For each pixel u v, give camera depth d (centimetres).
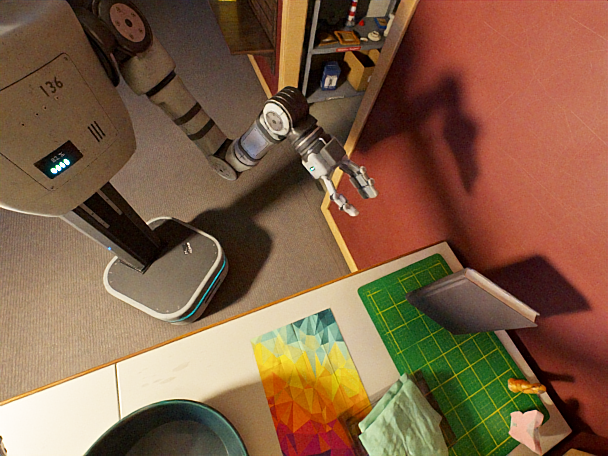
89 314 126.0
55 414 48.1
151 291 110.3
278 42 166.2
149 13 249.2
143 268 112.7
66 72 38.9
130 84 52.5
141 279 112.0
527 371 63.7
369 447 47.6
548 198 54.0
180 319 114.1
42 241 138.7
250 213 164.0
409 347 62.1
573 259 52.9
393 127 90.6
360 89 217.9
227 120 198.5
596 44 42.1
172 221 126.3
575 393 59.5
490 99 59.1
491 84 58.1
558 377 62.0
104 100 46.9
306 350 58.9
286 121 43.2
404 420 50.7
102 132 48.2
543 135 51.9
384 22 197.4
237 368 55.5
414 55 74.7
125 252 98.1
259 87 221.5
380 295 67.1
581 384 57.8
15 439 45.8
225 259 130.7
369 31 191.3
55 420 47.7
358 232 136.0
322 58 221.0
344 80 222.9
